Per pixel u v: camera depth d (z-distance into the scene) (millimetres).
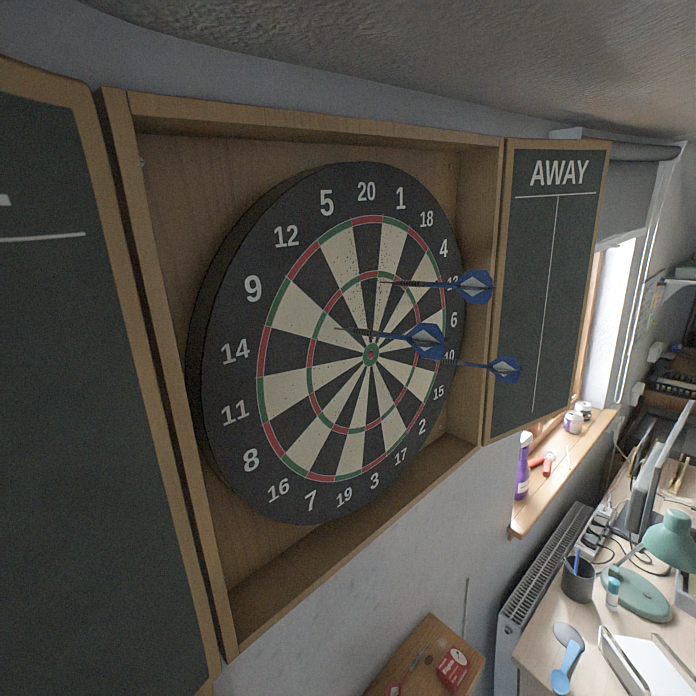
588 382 1796
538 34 372
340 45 363
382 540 723
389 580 772
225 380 374
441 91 548
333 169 408
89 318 256
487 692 1407
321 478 497
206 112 285
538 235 657
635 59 494
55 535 263
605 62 481
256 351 390
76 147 235
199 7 286
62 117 228
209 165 360
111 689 318
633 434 1973
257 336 387
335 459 508
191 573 355
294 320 414
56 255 236
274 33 330
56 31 286
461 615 1093
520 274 663
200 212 363
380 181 458
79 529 274
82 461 267
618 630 1151
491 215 600
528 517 1219
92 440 270
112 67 307
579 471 1719
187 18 301
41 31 282
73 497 267
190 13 294
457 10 310
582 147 651
